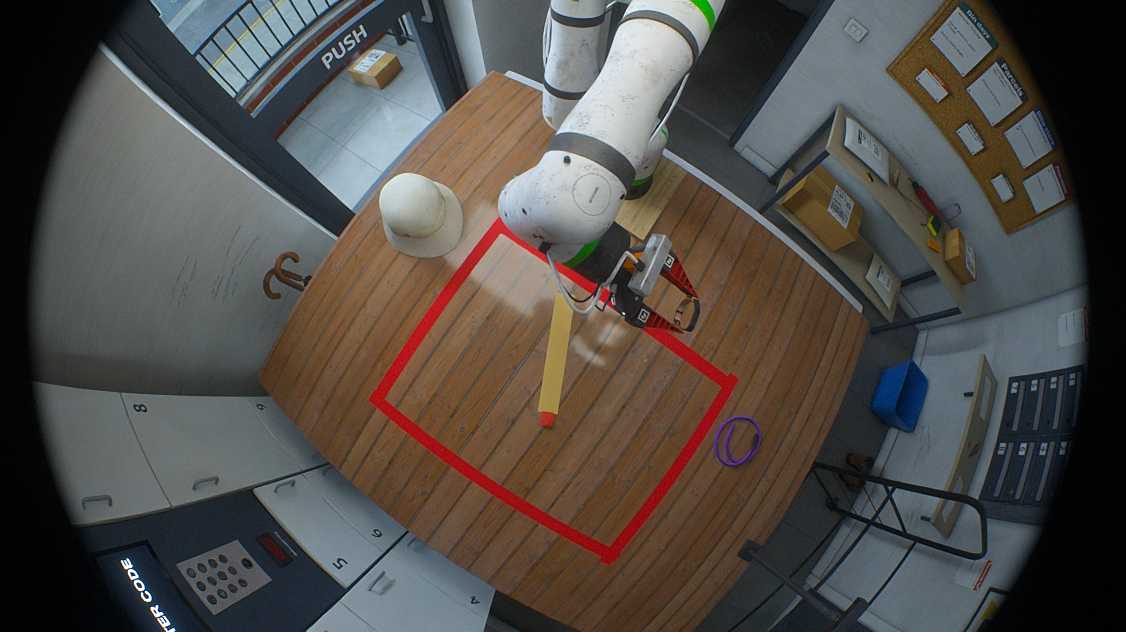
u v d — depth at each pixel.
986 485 0.568
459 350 0.900
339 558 0.745
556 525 0.822
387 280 0.931
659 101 0.376
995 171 0.622
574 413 0.876
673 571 0.794
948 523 0.748
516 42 1.410
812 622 1.409
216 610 0.283
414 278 0.932
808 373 0.894
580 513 0.829
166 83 0.378
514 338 0.907
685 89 2.070
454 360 0.896
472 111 1.033
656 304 0.926
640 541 0.814
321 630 0.462
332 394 0.872
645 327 0.603
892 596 0.824
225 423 0.807
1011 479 0.430
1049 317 0.516
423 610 0.770
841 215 1.467
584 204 0.351
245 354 1.096
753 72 2.143
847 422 1.682
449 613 0.825
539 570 0.797
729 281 0.940
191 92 0.494
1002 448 0.564
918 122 0.879
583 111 0.357
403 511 0.820
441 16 1.111
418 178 0.849
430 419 0.868
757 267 0.949
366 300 0.921
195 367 0.842
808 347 0.908
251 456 0.804
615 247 0.521
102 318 0.388
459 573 1.076
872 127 1.124
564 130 0.364
